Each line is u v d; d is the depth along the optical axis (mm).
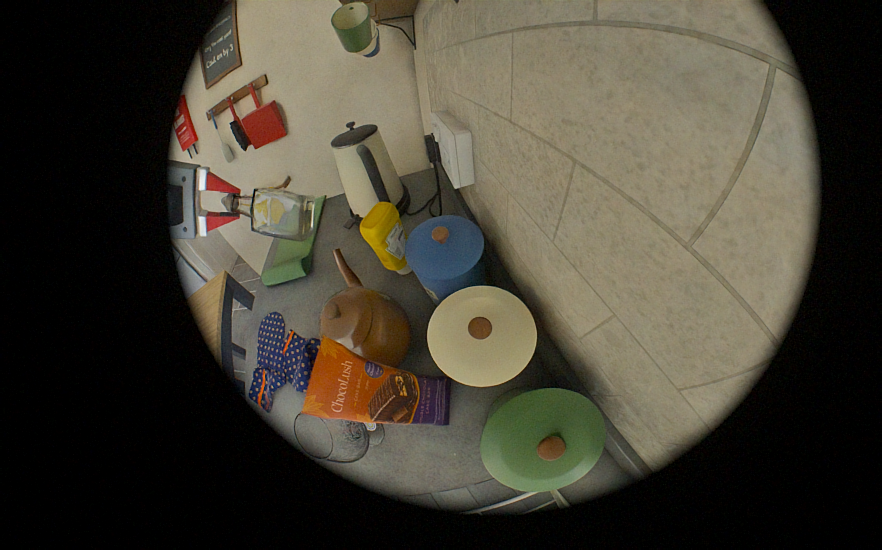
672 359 57
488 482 67
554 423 84
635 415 73
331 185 898
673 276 63
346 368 96
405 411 110
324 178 857
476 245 248
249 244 698
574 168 112
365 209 409
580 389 146
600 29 65
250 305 247
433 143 340
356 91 735
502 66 148
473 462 95
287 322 206
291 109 597
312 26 456
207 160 346
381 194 355
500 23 128
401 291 315
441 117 327
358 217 426
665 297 66
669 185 61
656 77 53
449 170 305
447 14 226
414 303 298
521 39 115
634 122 69
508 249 258
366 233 249
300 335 197
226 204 102
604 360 114
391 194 442
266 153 603
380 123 877
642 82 59
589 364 134
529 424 86
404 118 924
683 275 58
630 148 75
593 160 97
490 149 222
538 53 107
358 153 330
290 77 521
